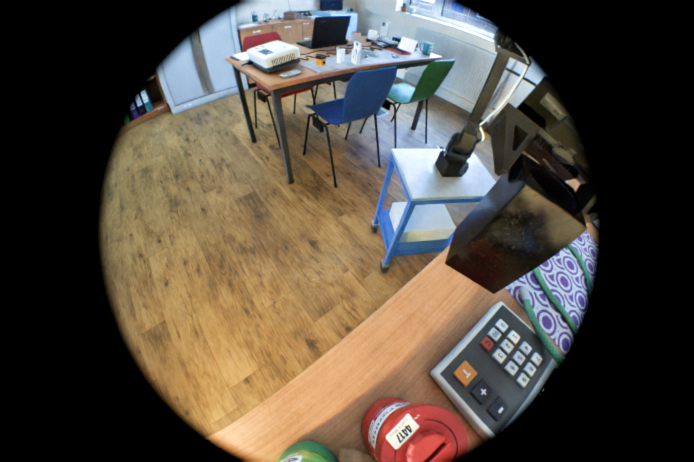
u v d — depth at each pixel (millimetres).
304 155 1908
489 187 872
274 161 1836
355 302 1181
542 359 311
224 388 893
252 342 1025
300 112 2372
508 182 154
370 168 1862
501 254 164
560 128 128
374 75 1153
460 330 381
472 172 921
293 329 1078
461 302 412
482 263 178
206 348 984
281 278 1233
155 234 1335
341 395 313
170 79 2024
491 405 273
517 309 408
